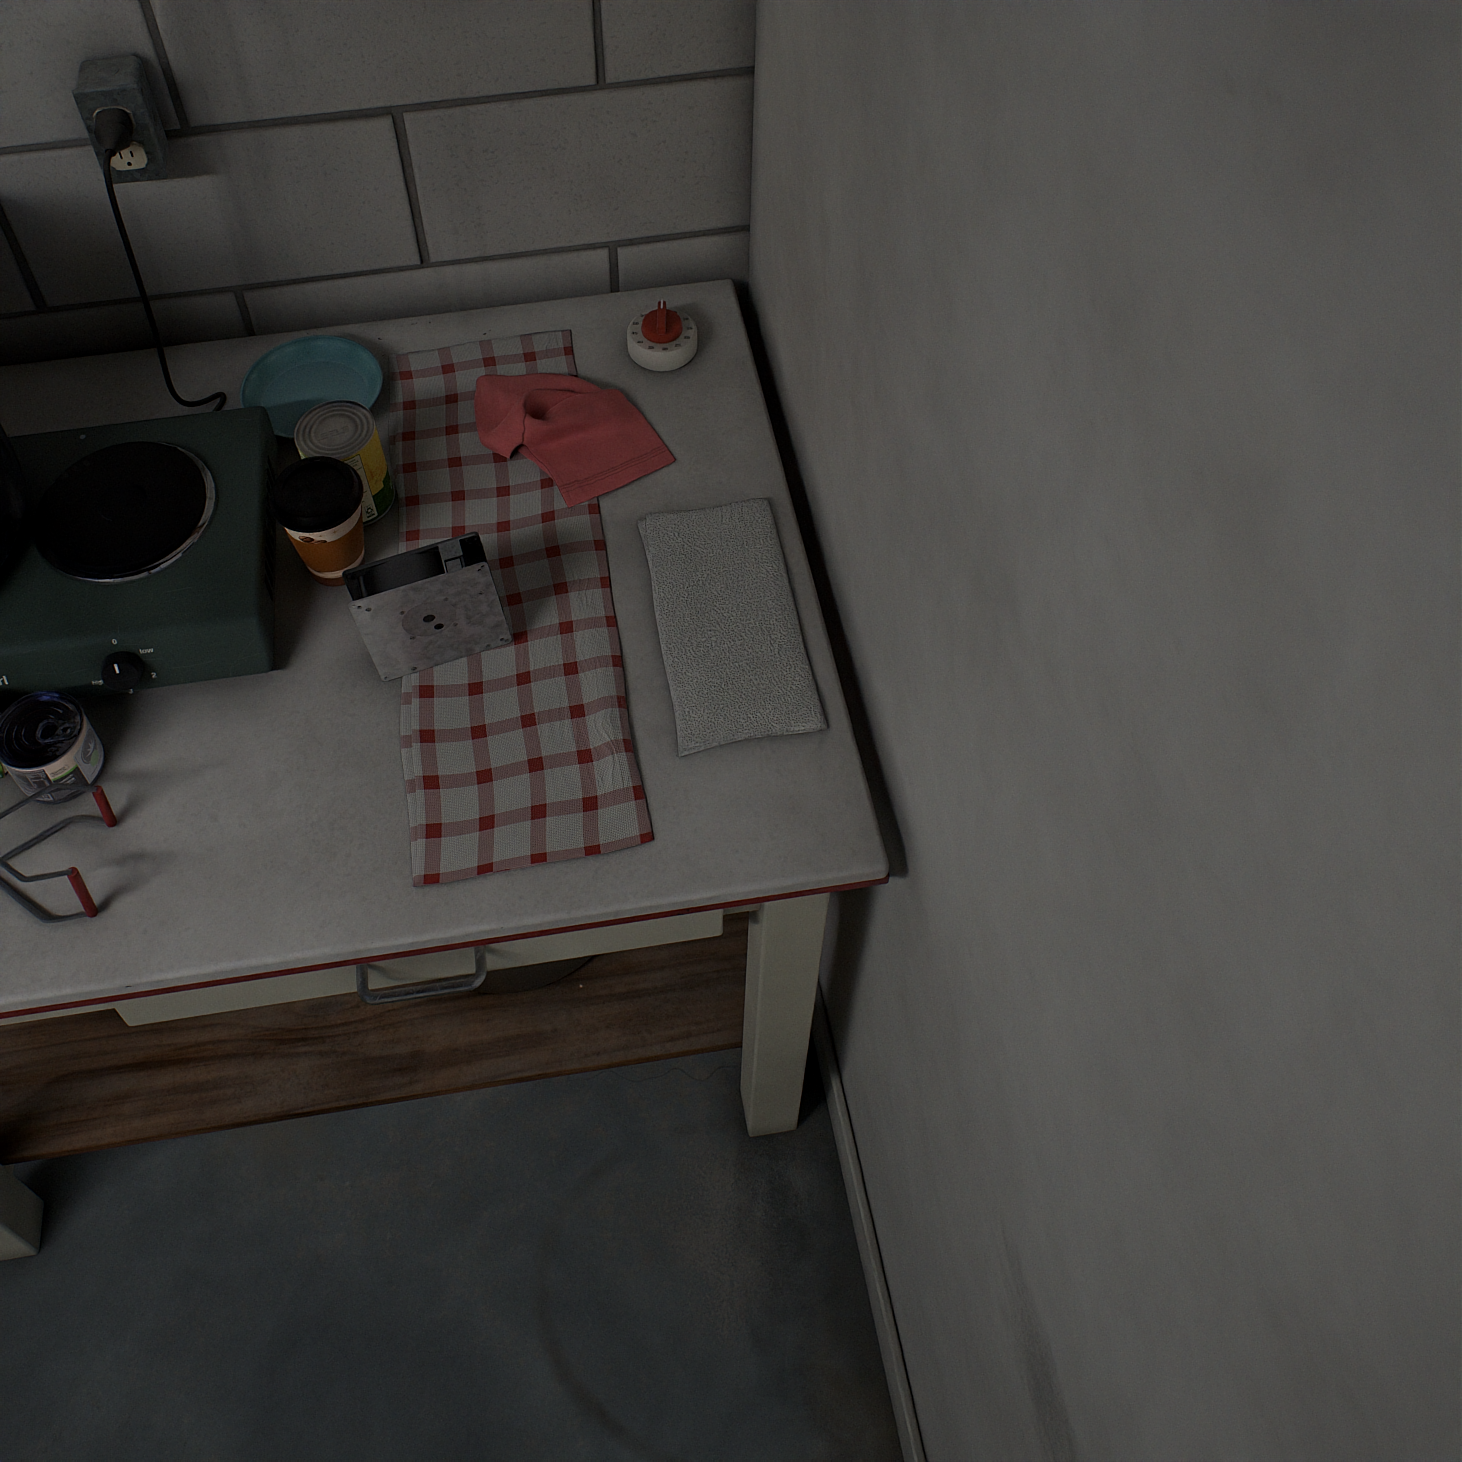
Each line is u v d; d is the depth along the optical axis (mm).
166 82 1426
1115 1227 840
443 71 1456
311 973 1281
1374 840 511
